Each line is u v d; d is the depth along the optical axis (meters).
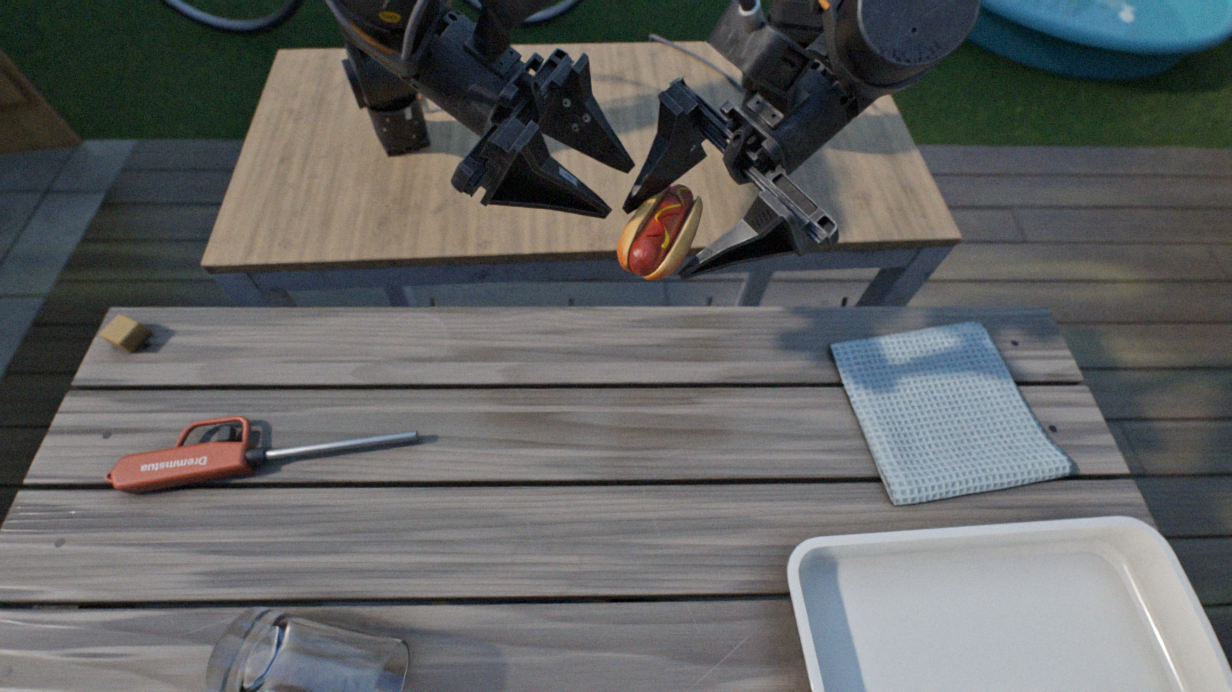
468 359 0.573
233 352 0.571
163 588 0.460
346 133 0.713
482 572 0.472
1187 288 1.711
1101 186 1.924
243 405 0.542
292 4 2.164
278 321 0.590
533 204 0.393
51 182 1.833
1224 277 1.735
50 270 1.656
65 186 1.822
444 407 0.546
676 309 0.609
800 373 0.573
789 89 0.332
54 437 0.522
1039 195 1.894
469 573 0.471
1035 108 2.103
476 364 0.570
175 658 0.436
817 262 0.673
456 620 0.453
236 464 0.492
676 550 0.484
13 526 0.481
